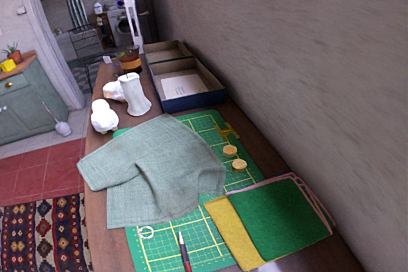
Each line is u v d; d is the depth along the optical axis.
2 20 0.923
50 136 1.607
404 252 0.128
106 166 0.352
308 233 0.231
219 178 0.329
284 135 0.339
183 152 0.374
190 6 0.556
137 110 0.457
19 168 1.308
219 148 0.381
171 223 0.270
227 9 0.356
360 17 0.132
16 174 1.258
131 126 0.440
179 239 0.242
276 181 0.307
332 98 0.210
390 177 0.155
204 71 0.570
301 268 0.207
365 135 0.179
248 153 0.373
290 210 0.261
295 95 0.275
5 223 0.906
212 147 0.384
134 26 0.832
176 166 0.350
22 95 1.236
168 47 0.798
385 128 0.153
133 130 0.424
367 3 0.116
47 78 1.497
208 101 0.476
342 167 0.224
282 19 0.232
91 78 2.465
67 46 2.933
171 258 0.228
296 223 0.244
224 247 0.240
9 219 0.938
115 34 3.255
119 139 0.404
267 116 0.375
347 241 0.228
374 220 0.179
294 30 0.222
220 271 0.215
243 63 0.390
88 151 0.384
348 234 0.226
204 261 0.225
